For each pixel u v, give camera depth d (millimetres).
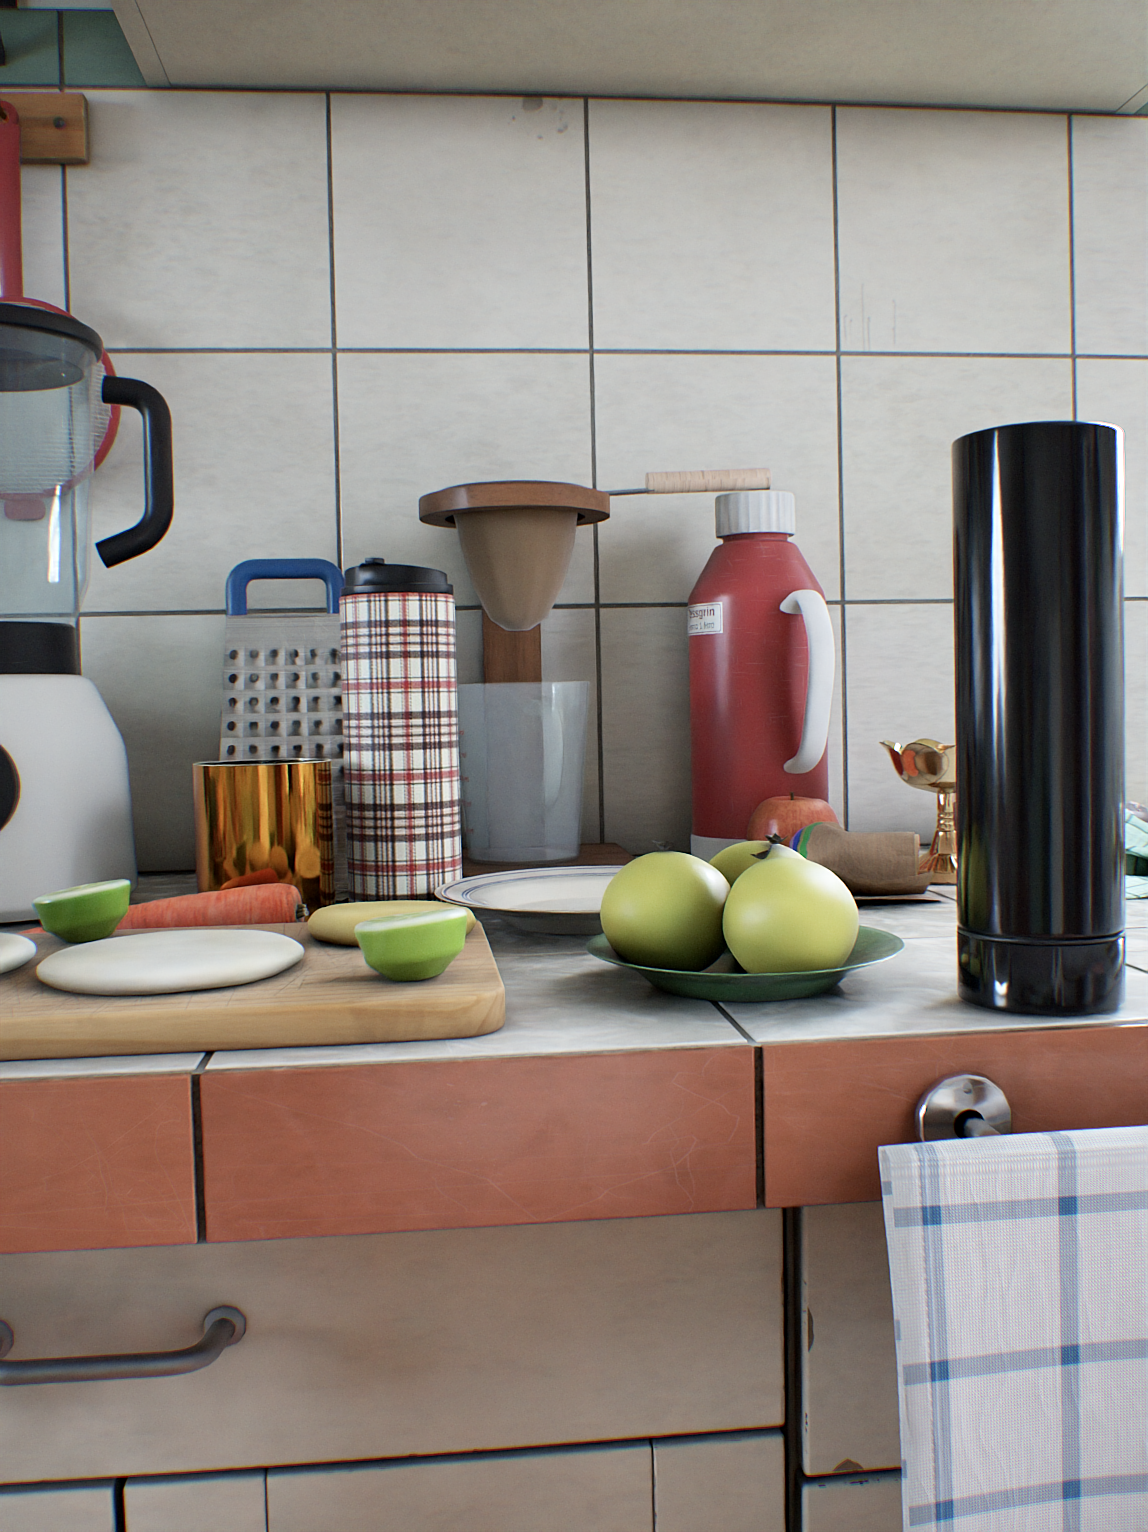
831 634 954
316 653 1028
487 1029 523
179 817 1058
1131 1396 466
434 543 1070
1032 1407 461
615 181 1074
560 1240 591
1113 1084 514
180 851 1059
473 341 1067
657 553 1090
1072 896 525
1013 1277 457
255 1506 581
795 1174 501
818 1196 503
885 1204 466
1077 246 1118
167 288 1040
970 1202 453
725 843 989
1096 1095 513
